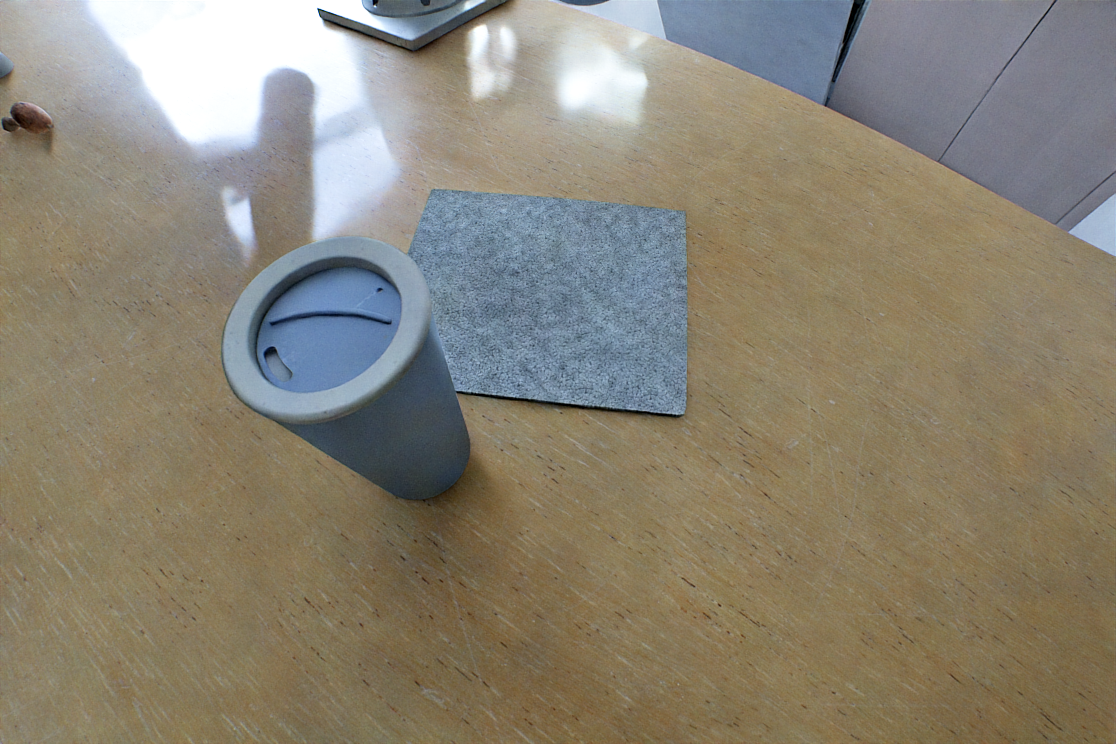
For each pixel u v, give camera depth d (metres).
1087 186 1.159
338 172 0.484
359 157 0.495
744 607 0.296
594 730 0.261
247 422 0.350
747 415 0.361
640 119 0.531
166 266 0.424
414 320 0.197
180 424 0.347
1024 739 0.253
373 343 0.200
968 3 1.065
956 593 0.296
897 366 0.384
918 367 0.384
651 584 0.304
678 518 0.324
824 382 0.376
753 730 0.260
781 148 0.515
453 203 0.456
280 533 0.312
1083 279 0.440
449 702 0.267
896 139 1.432
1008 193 1.309
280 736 0.252
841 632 0.287
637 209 0.455
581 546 0.315
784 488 0.334
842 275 0.429
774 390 0.372
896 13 1.182
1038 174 1.220
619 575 0.306
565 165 0.489
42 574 0.289
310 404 0.178
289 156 0.499
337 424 0.187
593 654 0.283
